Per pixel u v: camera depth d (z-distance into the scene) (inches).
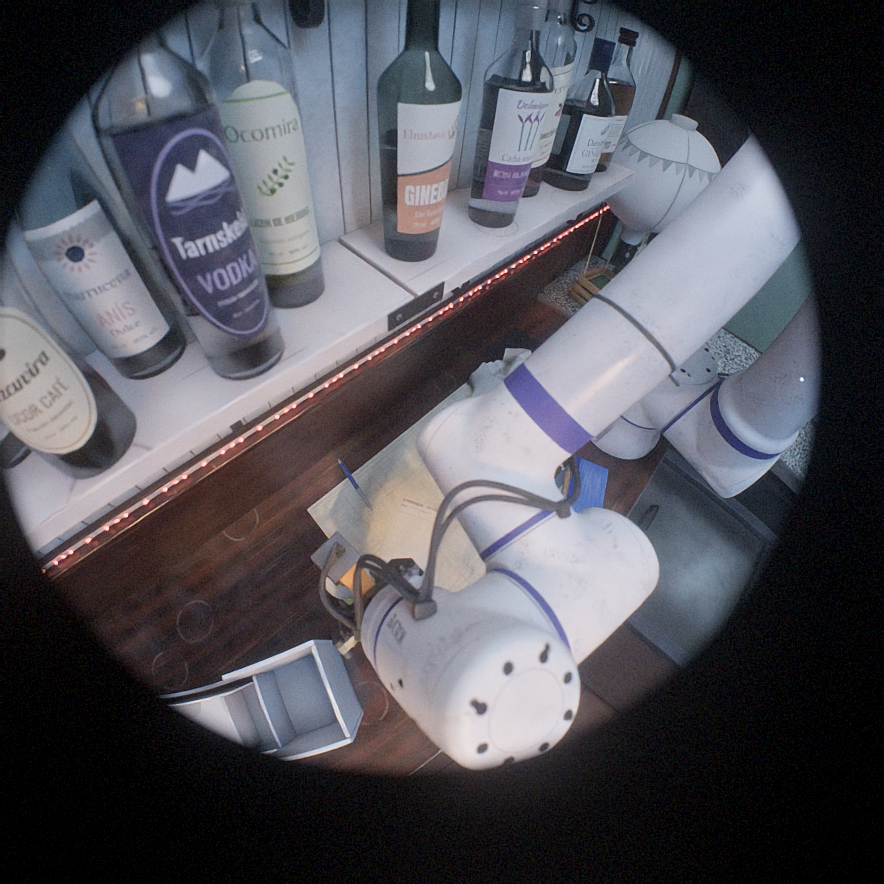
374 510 28.76
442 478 14.05
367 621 12.65
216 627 22.76
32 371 7.33
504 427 12.85
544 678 7.50
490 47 17.79
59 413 8.25
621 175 26.77
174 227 8.01
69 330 12.32
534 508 12.01
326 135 15.13
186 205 7.78
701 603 31.24
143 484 19.57
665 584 32.85
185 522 23.16
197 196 7.81
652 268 11.16
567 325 12.99
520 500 11.65
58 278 8.79
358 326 14.70
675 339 10.79
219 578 24.89
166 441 11.10
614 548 11.41
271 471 26.99
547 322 43.72
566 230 40.19
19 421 7.52
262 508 28.48
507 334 42.13
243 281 10.12
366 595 14.96
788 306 64.94
